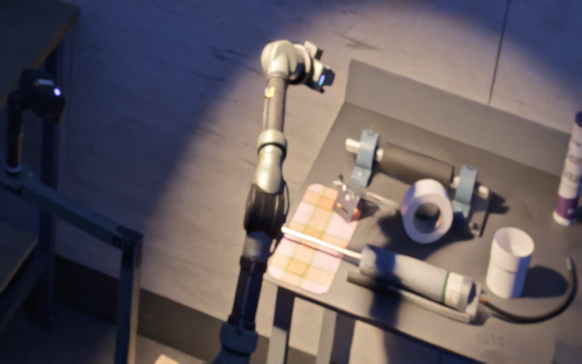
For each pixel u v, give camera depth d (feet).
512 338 10.485
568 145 12.038
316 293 10.536
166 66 13.193
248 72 12.936
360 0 12.291
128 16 13.112
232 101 13.112
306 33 12.587
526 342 10.474
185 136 13.432
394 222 11.342
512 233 10.918
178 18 12.949
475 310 10.494
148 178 13.763
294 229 11.066
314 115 12.890
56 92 8.939
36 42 12.554
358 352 13.773
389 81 12.348
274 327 10.900
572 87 11.972
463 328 10.488
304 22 12.551
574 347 10.387
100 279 14.454
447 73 12.298
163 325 14.424
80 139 13.842
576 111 12.046
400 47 12.345
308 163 13.112
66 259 14.496
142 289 14.328
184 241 13.921
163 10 12.966
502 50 12.047
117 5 13.104
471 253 11.186
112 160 13.817
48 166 13.677
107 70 13.423
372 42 12.413
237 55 12.903
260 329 14.046
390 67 12.452
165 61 13.175
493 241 10.796
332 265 10.802
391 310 10.521
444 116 12.310
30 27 12.726
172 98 13.311
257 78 12.930
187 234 13.876
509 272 10.722
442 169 11.486
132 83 13.389
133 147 13.676
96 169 13.922
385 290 10.605
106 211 14.086
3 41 12.488
